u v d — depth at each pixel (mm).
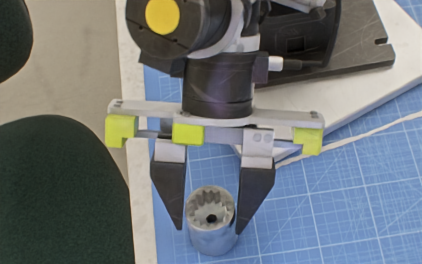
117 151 1541
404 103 633
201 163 616
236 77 491
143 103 529
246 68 495
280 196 591
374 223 568
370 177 593
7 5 899
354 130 621
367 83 632
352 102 622
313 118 517
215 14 427
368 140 614
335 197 585
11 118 1620
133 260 916
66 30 1766
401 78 632
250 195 519
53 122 1057
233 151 620
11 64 970
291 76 633
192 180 607
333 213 577
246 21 454
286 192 592
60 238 940
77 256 922
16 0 907
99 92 1640
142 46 432
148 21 426
